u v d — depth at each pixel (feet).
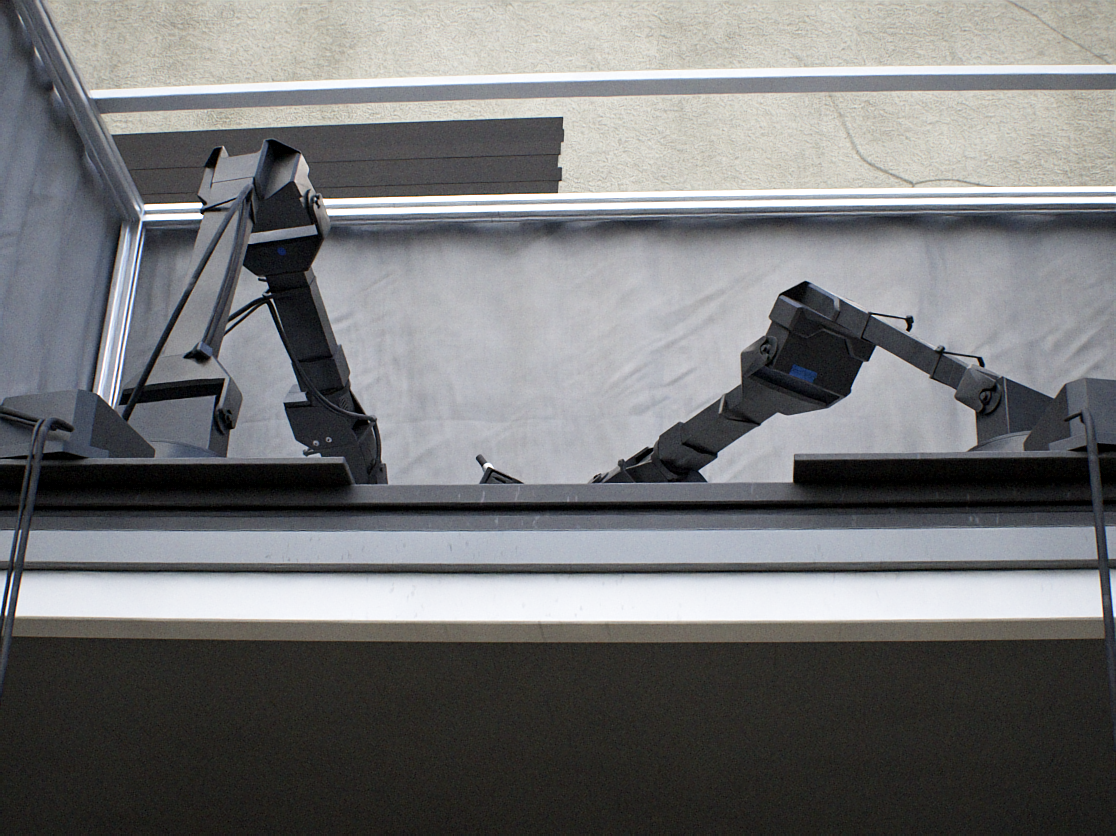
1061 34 9.926
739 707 4.893
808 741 5.122
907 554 4.056
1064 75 7.977
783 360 5.588
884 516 4.146
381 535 4.193
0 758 5.602
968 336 8.533
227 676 4.840
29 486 4.038
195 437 4.923
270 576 4.206
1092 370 8.377
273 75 10.326
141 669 4.826
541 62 10.174
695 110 9.918
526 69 10.161
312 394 5.934
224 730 5.237
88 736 5.355
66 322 8.468
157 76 10.414
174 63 10.445
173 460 4.263
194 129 10.205
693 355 8.630
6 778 5.790
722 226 8.935
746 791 5.551
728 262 8.837
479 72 10.184
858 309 5.449
